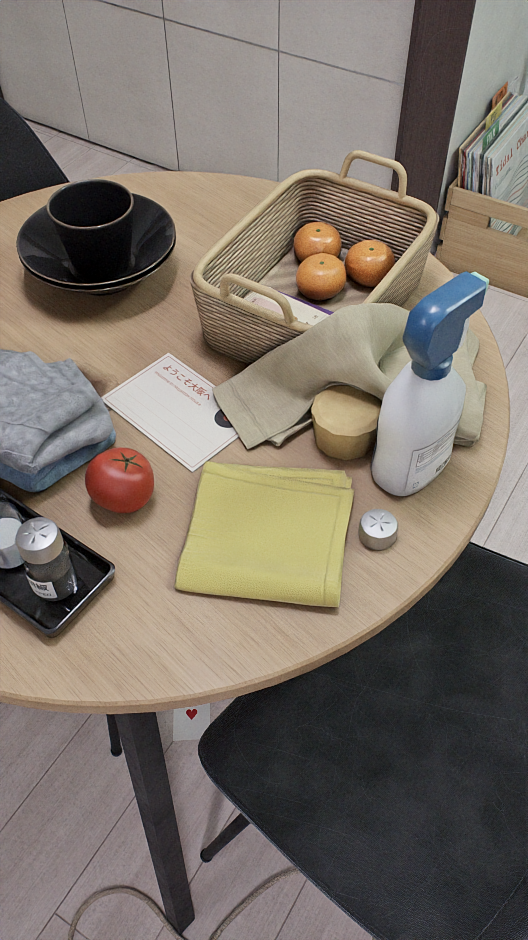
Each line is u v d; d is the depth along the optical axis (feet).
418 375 2.290
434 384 2.290
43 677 2.222
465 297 2.124
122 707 2.187
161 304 3.214
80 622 2.326
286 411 2.792
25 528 2.180
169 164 8.058
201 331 3.111
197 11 6.737
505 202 6.405
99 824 4.227
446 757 2.957
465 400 2.662
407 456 2.429
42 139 8.546
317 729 2.993
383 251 3.151
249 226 3.043
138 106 7.771
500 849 2.738
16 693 2.194
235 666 2.236
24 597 2.365
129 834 4.194
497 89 6.835
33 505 2.592
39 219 3.284
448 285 2.154
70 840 4.180
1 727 4.556
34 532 2.172
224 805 4.278
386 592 2.379
